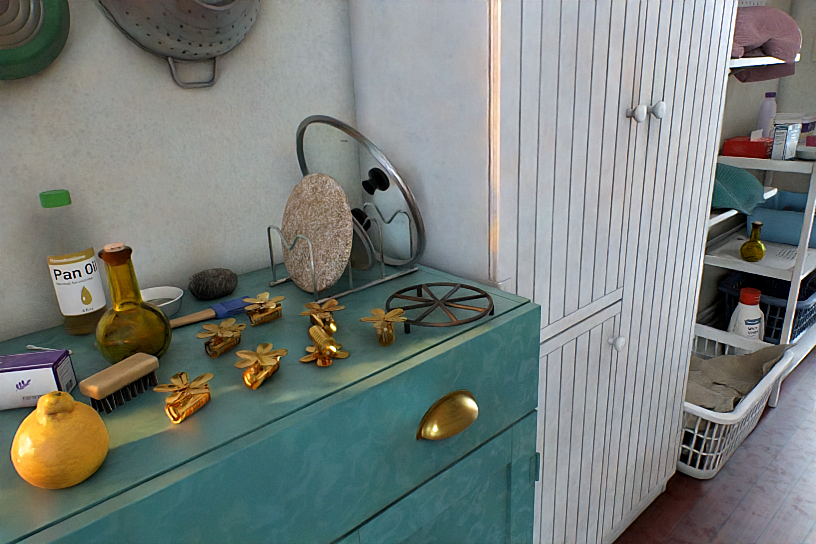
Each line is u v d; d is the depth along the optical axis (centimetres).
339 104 103.0
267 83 93.1
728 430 166.4
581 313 109.2
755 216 227.2
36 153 74.3
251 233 97.1
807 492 166.4
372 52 97.9
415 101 93.1
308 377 63.3
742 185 168.9
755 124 239.5
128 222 83.6
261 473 54.1
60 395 46.9
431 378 67.5
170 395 55.5
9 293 75.7
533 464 87.9
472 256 92.4
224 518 52.4
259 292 88.7
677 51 111.4
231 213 93.9
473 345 71.5
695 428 166.5
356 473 62.6
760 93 235.5
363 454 62.7
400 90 95.1
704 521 157.9
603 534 140.6
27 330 78.1
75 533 43.7
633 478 145.5
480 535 84.0
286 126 97.0
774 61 157.0
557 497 119.7
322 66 99.0
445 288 86.7
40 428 45.5
